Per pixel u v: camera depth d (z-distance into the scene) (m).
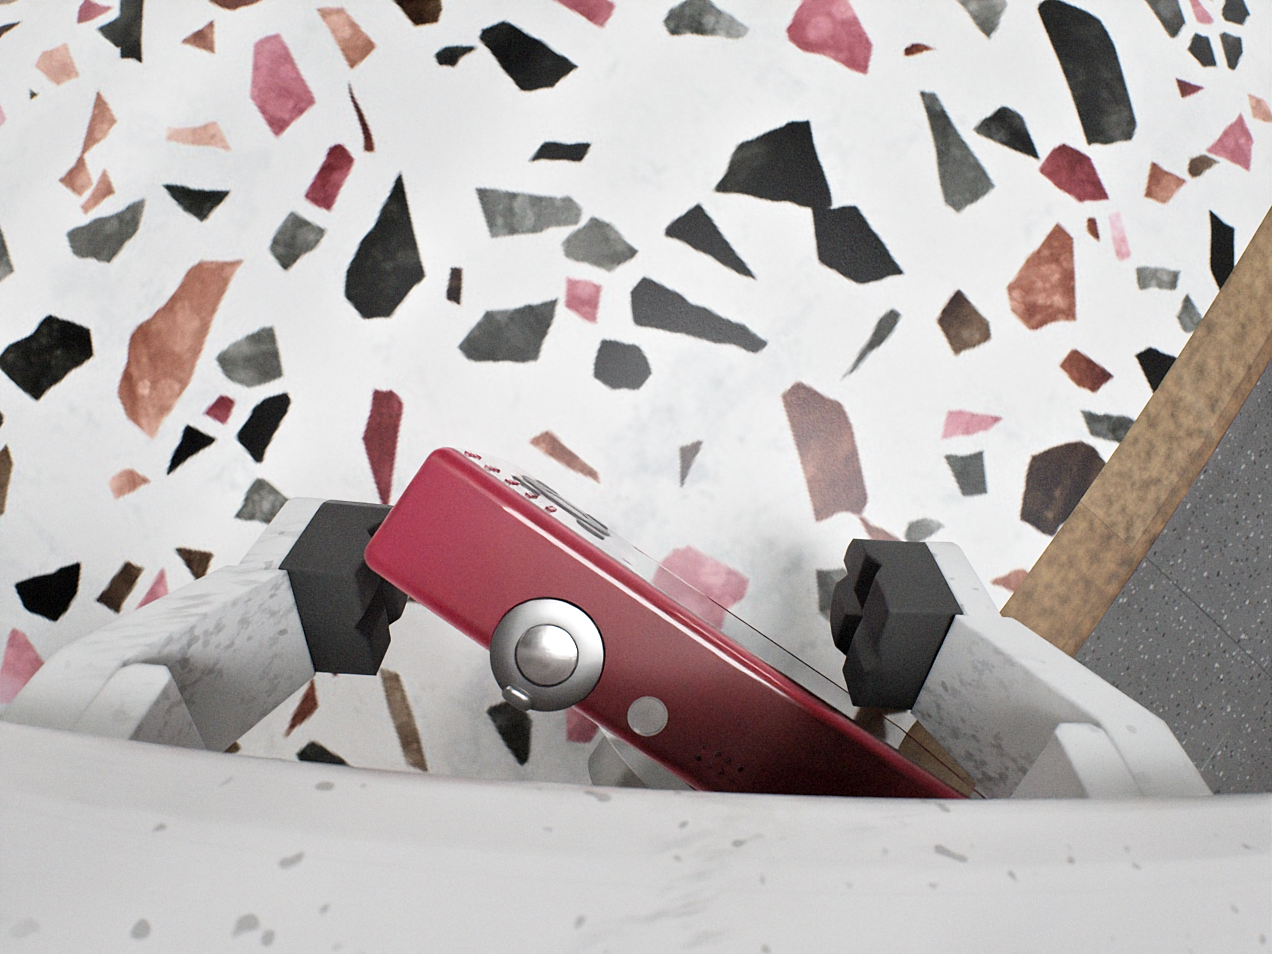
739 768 0.078
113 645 0.064
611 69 0.133
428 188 0.132
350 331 0.131
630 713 0.077
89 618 0.129
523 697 0.076
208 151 0.131
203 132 0.131
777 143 0.134
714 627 0.079
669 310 0.133
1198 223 0.135
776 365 0.133
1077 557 0.134
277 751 0.130
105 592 0.129
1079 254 0.135
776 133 0.134
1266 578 1.102
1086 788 0.058
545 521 0.078
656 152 0.133
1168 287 0.135
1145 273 0.135
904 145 0.134
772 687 0.077
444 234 0.132
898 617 0.081
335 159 0.132
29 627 0.129
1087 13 0.136
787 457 0.133
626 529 0.132
